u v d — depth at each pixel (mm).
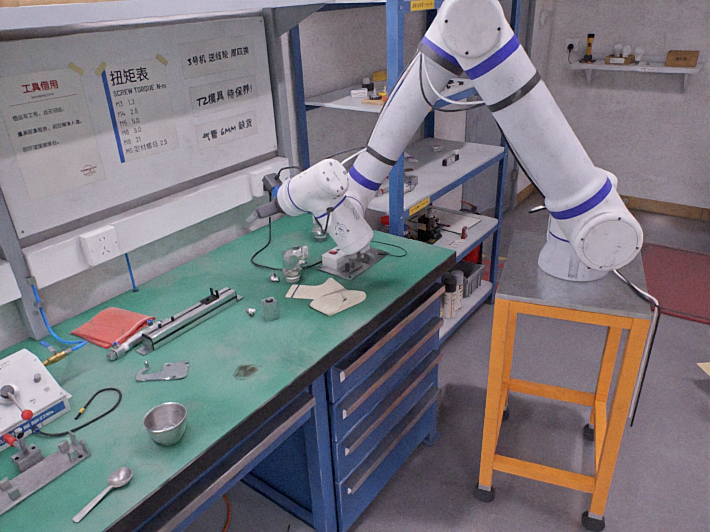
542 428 2226
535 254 1740
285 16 1817
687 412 2272
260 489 1841
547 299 1497
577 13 3929
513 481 1999
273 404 1231
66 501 993
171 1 1268
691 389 2394
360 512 1778
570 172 1295
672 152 3917
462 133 3317
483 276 3374
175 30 1590
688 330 2784
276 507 1775
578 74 4082
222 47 1734
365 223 1478
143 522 1027
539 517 1862
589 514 1773
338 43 2220
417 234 2751
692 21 3555
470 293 2944
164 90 1608
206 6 1345
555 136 1265
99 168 1508
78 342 1356
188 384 1273
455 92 2136
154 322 1473
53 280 1440
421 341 1750
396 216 2012
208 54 1699
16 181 1347
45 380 1188
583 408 2318
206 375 1300
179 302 1610
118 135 1528
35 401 1155
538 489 1963
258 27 1830
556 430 2213
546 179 1324
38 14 1055
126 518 968
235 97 1824
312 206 1432
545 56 4115
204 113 1741
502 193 2794
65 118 1403
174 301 1616
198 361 1350
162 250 1782
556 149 1275
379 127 1477
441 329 2671
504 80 1217
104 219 1565
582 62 3879
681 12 3571
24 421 1130
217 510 1774
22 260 1379
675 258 3463
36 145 1363
